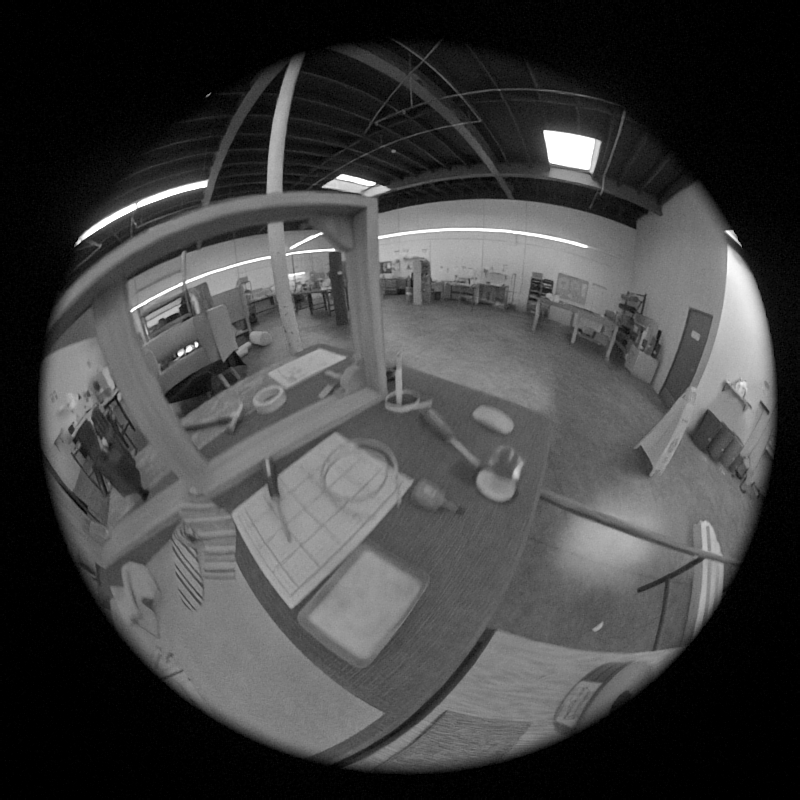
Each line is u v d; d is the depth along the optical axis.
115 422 0.211
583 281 4.724
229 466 0.335
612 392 2.231
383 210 7.351
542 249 5.055
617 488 1.053
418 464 0.394
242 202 0.136
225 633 0.090
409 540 0.274
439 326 4.335
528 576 0.755
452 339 3.617
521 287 6.345
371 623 0.167
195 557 0.172
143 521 0.151
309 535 0.267
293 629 0.140
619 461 1.258
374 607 0.187
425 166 3.353
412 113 1.123
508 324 4.848
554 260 5.020
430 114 1.161
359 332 0.488
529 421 0.485
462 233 6.399
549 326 5.258
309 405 0.554
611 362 3.288
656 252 1.575
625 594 0.403
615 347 4.505
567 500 0.555
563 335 4.564
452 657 0.123
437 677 0.099
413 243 7.794
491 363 2.810
